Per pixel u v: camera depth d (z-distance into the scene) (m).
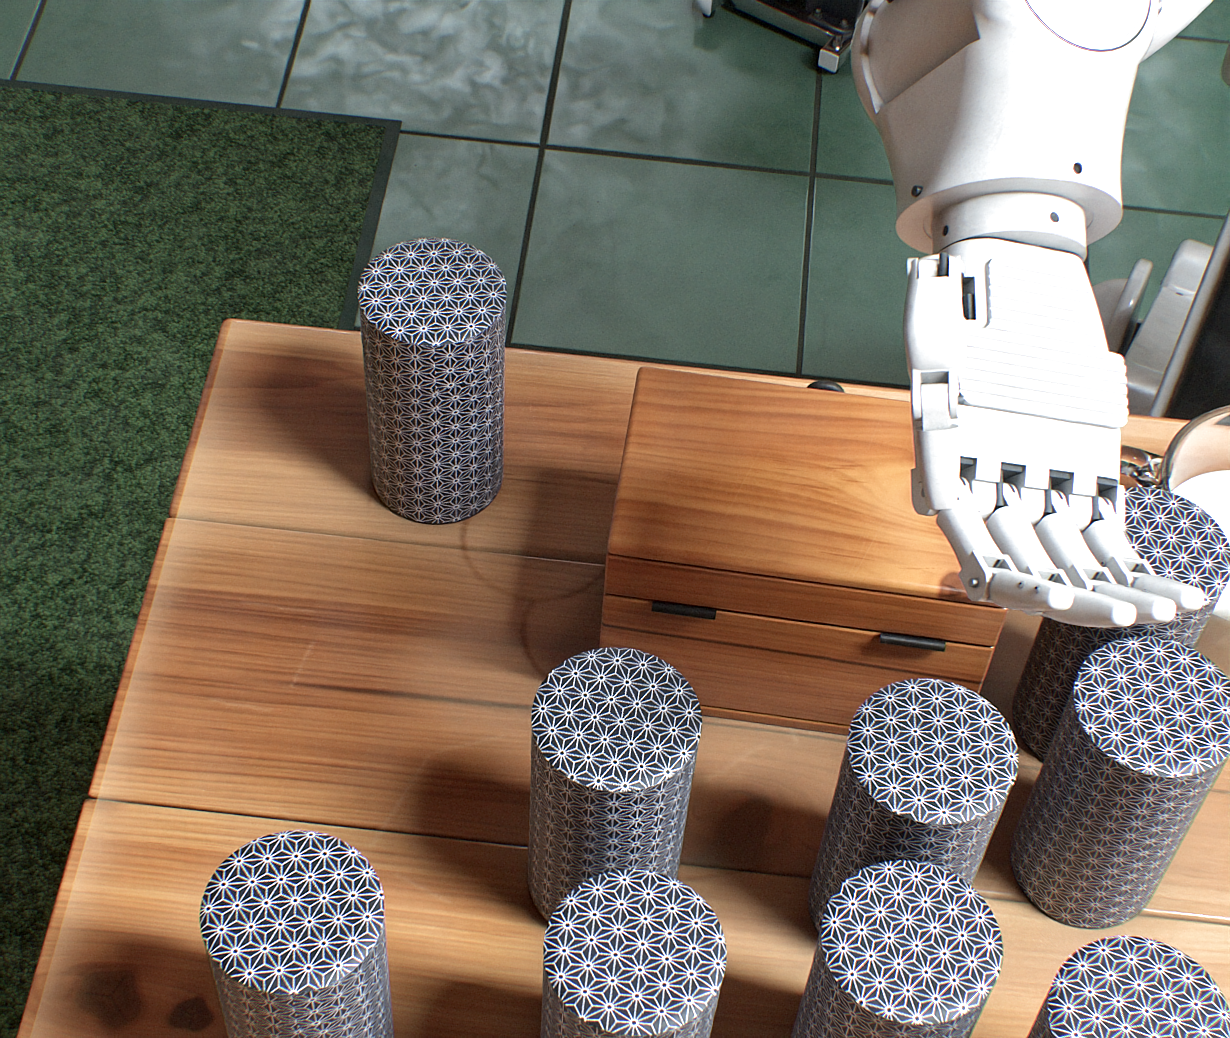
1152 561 0.917
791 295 2.415
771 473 0.952
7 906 1.924
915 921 0.812
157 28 2.628
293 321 2.350
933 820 0.839
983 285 0.752
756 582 0.932
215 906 0.802
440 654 1.038
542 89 2.596
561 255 2.435
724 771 1.007
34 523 2.174
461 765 1.002
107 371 2.296
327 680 1.026
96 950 0.939
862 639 0.955
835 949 0.804
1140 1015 0.793
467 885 0.966
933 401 0.698
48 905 1.926
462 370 0.992
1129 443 1.137
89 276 2.375
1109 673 0.882
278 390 1.131
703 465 0.953
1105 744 0.863
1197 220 2.516
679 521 0.934
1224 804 1.009
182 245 2.409
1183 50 2.693
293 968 0.789
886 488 0.950
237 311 2.355
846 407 0.977
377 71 2.601
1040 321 0.755
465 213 2.467
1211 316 1.376
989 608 0.925
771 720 1.019
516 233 2.452
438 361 0.982
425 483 1.055
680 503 0.940
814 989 0.829
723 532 0.932
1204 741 0.865
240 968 0.788
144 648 1.032
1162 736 0.865
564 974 0.792
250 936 0.795
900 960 0.802
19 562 2.145
